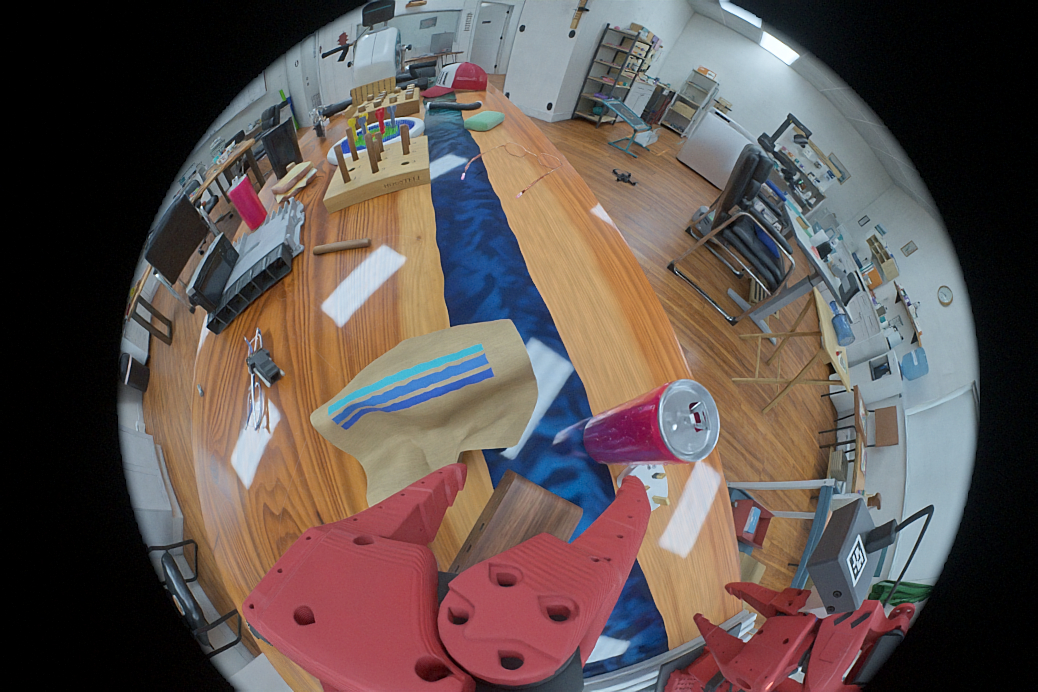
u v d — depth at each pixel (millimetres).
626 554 53
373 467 205
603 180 1583
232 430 165
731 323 1442
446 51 1247
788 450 1348
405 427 215
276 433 188
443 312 265
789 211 971
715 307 1436
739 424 1269
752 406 1331
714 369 1313
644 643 215
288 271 221
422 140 300
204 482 123
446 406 193
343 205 265
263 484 168
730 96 1564
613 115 2028
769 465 1267
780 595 88
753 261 1059
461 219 302
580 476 254
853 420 1479
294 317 221
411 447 220
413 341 216
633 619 223
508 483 160
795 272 2204
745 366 1395
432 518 76
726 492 287
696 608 238
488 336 186
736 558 267
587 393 277
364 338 239
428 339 205
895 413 858
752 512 844
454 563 182
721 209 959
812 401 1580
